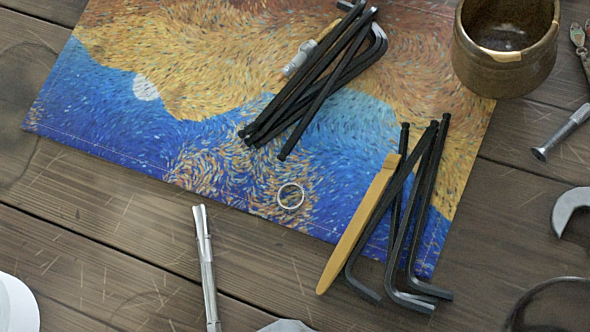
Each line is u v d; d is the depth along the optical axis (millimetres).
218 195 646
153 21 723
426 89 641
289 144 627
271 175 642
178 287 628
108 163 682
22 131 712
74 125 700
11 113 721
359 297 594
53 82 721
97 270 648
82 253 656
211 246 634
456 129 623
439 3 670
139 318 625
